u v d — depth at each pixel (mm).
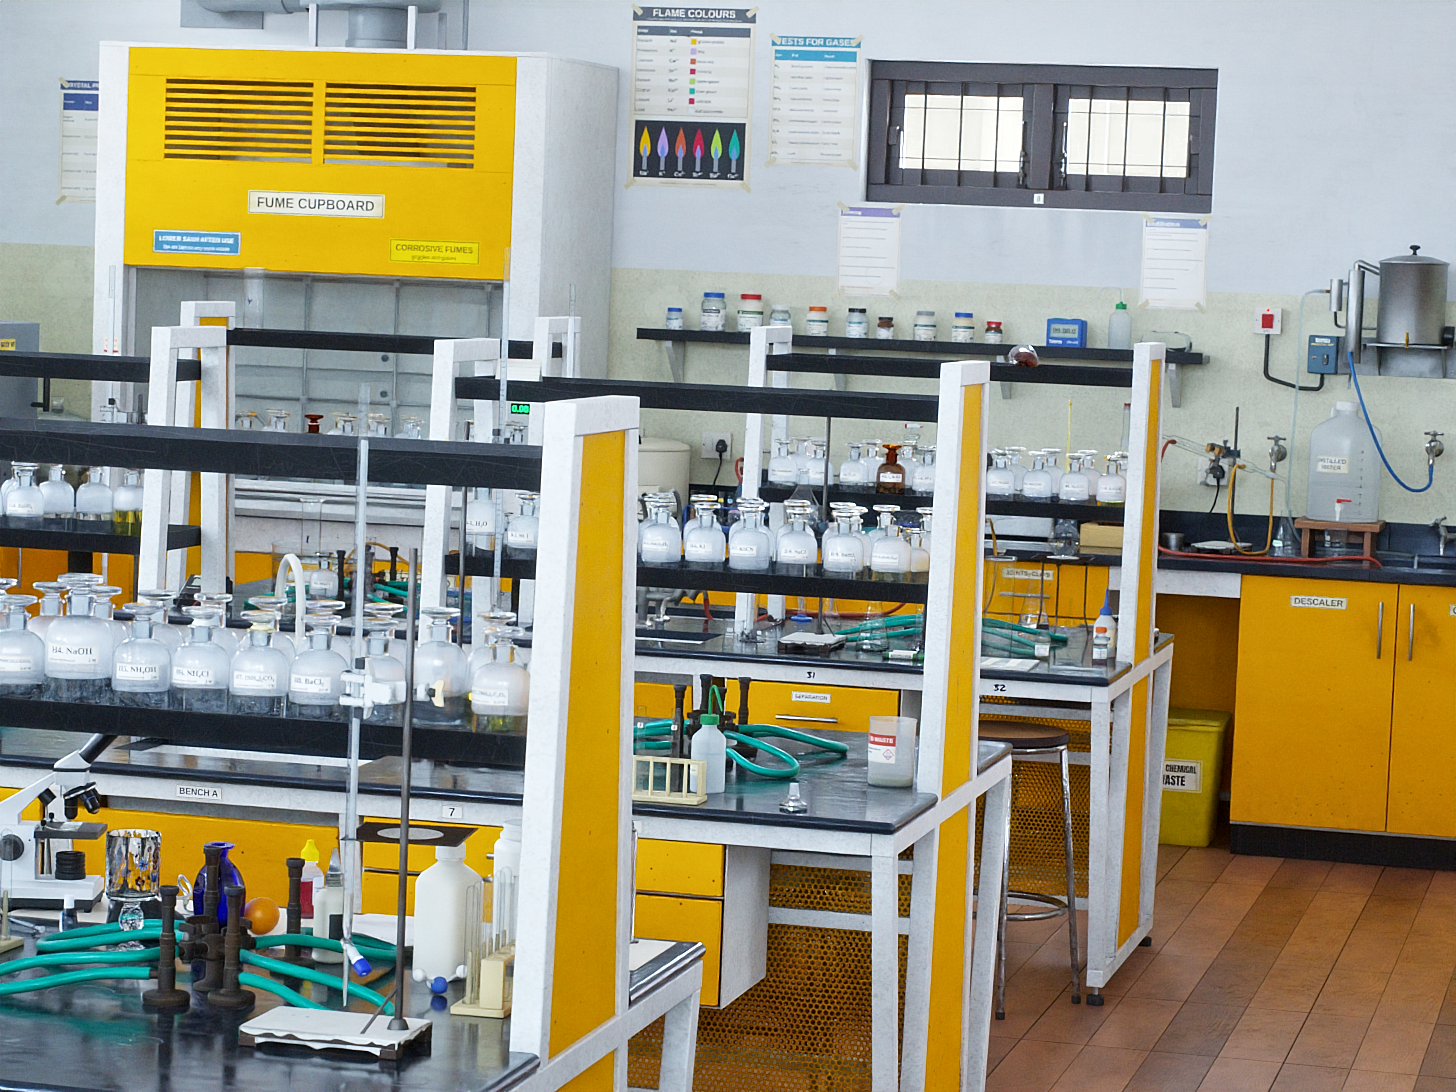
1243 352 11857
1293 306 11807
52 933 5077
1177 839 11472
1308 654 11177
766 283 12231
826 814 6429
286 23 12586
